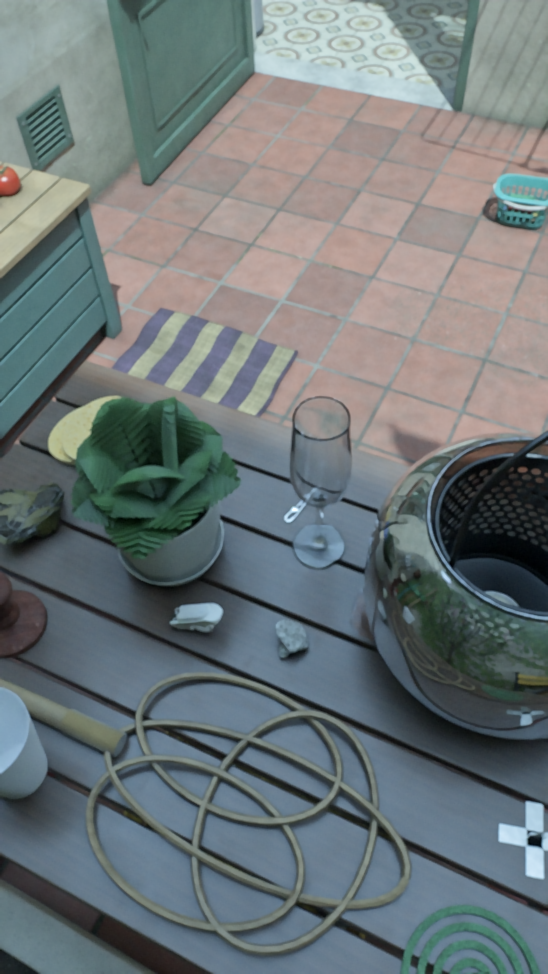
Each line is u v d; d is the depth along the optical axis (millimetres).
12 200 1739
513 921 621
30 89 2103
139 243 2362
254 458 919
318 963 609
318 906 633
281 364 2011
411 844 661
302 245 2325
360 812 675
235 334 2087
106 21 2287
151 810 683
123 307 2185
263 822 663
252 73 2965
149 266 2293
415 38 3111
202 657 775
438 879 641
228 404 1934
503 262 2240
